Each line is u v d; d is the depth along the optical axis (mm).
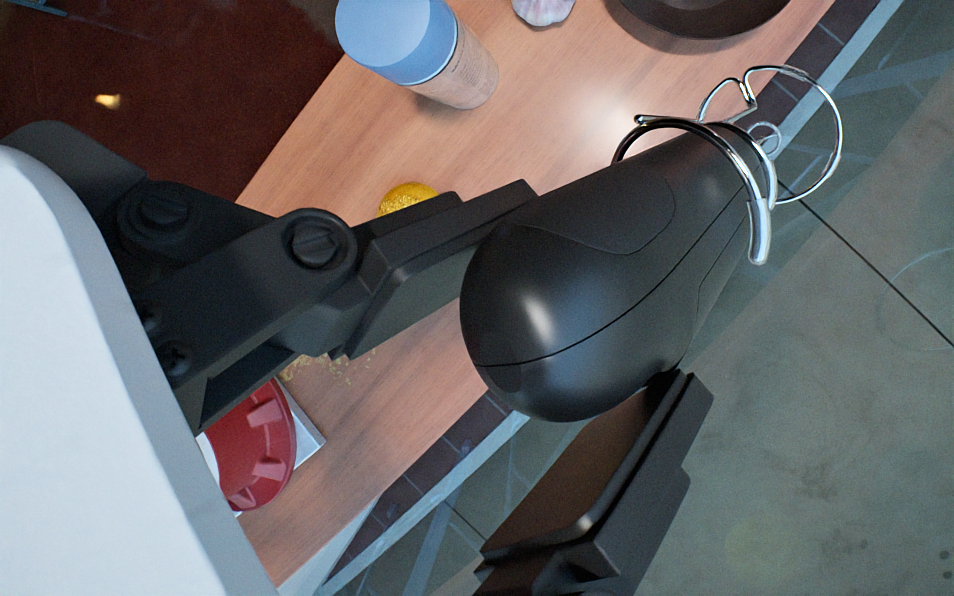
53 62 2032
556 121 452
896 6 1163
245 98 1770
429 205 89
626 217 79
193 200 66
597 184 88
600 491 58
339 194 501
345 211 499
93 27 1971
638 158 110
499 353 65
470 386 467
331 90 505
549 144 454
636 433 68
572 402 64
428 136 480
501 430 1389
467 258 83
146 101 1885
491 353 66
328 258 66
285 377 513
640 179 95
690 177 108
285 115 1728
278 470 481
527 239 69
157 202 63
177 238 62
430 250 72
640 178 95
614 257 70
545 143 454
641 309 69
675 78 429
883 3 1171
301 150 512
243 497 485
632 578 57
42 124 65
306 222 70
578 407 65
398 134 487
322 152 506
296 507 510
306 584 831
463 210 81
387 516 1472
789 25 406
